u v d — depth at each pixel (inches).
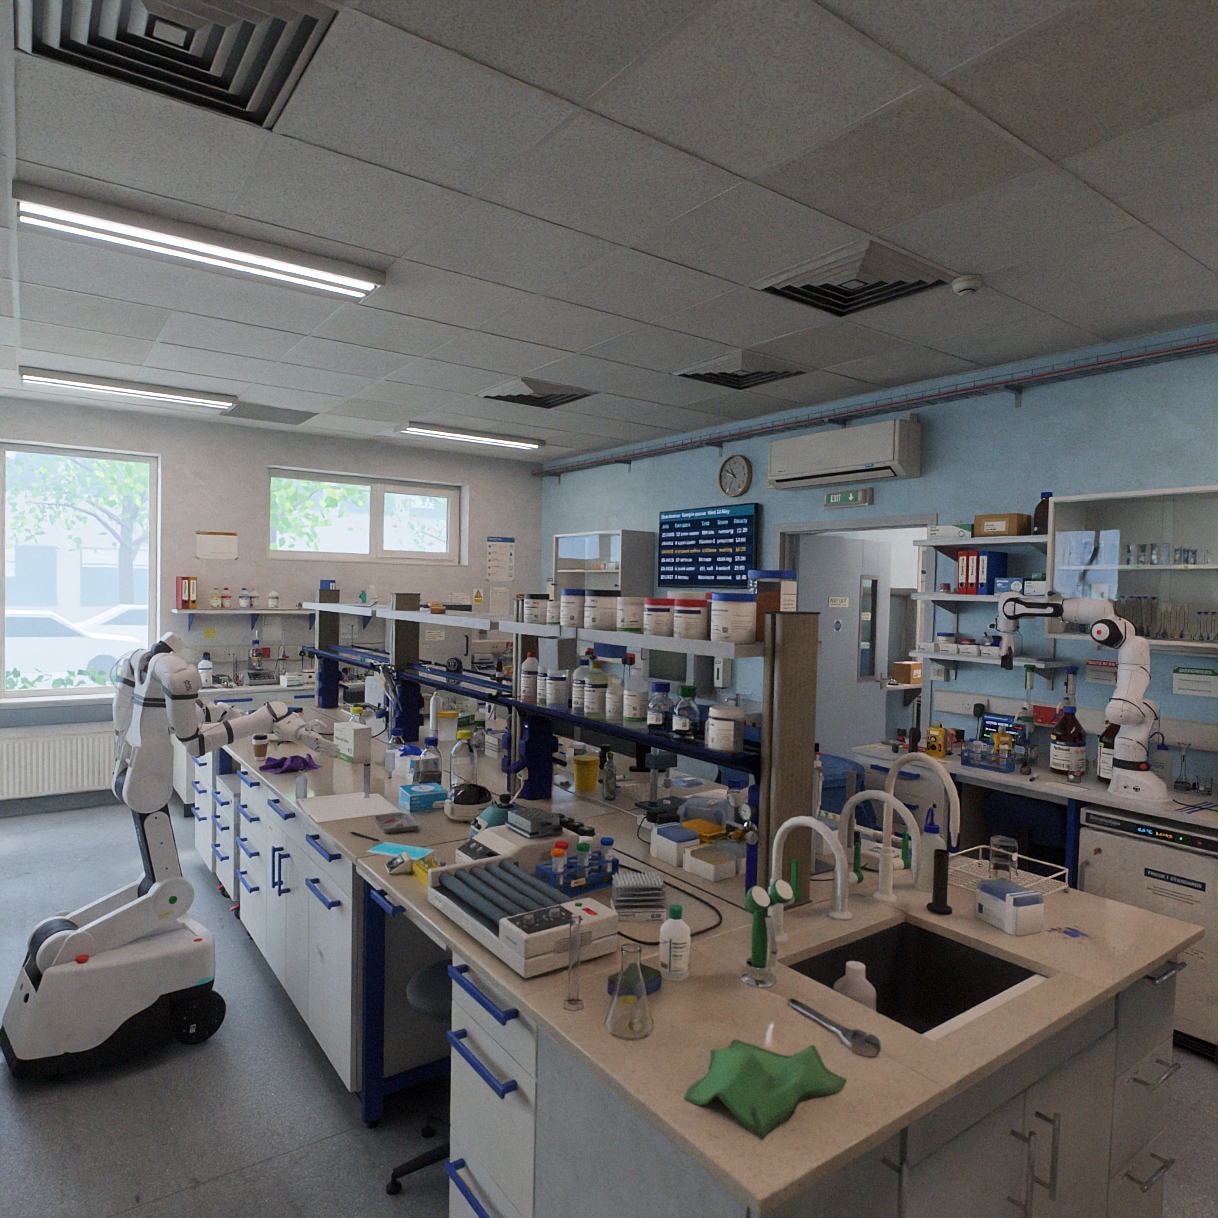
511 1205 64.77
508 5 66.18
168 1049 112.74
